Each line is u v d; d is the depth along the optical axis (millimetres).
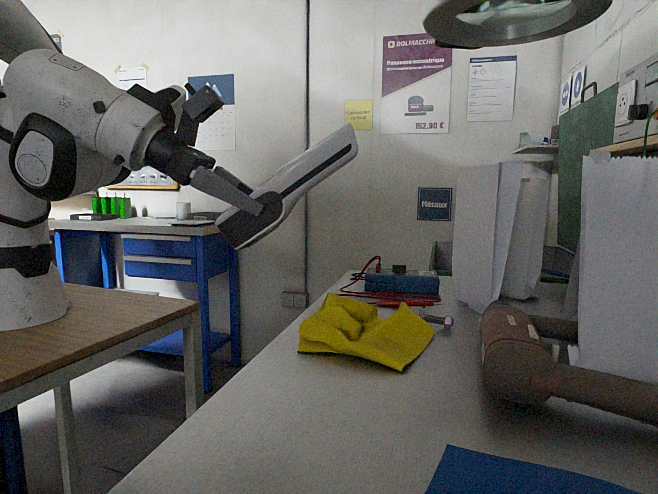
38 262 724
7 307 698
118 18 2474
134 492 320
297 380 507
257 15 2245
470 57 1995
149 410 2040
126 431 1864
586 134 1257
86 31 2546
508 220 715
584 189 523
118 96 497
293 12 2191
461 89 2027
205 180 492
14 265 697
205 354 2179
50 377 583
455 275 854
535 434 400
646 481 336
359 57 2134
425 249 2184
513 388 442
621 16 1251
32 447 1740
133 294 931
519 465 353
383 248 2244
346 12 2119
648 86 746
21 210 697
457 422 420
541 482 332
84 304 851
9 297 699
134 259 2186
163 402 2116
